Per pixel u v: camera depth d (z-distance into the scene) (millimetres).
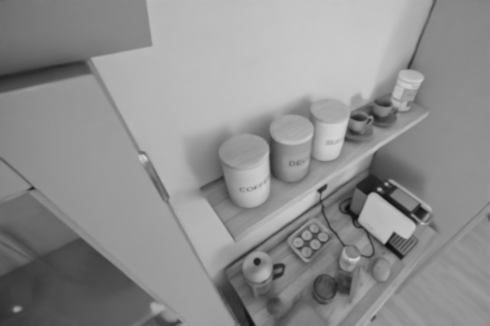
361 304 876
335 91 722
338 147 639
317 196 1099
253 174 469
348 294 898
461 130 871
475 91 787
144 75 372
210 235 730
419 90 927
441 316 1636
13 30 92
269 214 535
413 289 1753
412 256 1012
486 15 688
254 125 585
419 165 1068
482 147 841
